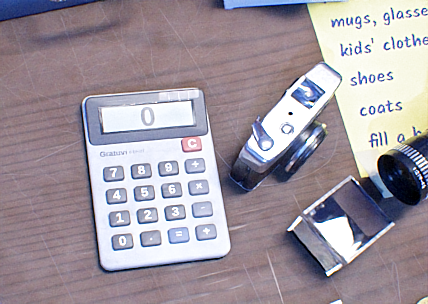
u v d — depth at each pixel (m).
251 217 0.722
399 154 0.673
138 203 0.697
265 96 0.768
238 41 0.785
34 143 0.715
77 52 0.754
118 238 0.678
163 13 0.784
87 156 0.719
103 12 0.774
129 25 0.773
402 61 0.807
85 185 0.709
